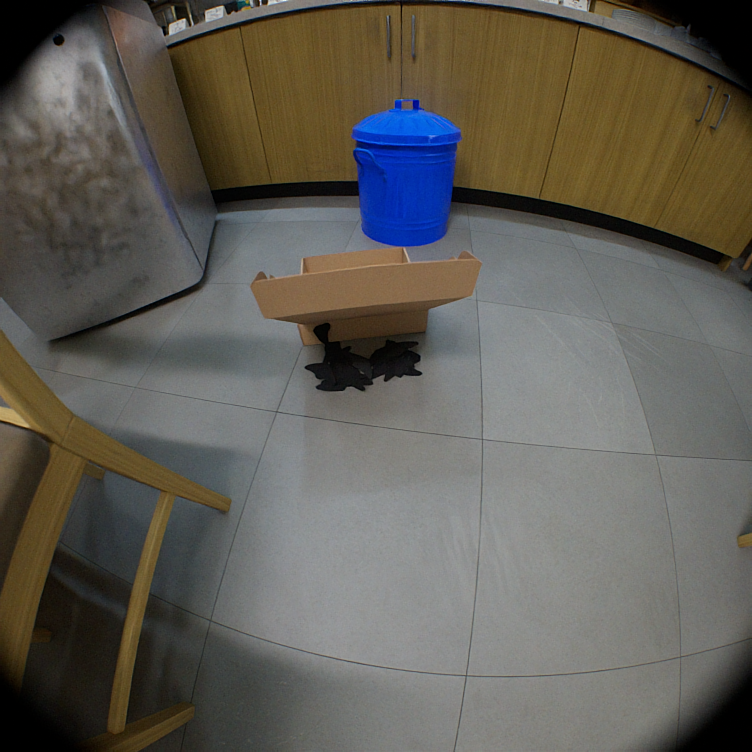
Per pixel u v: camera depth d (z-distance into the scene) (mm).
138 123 546
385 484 589
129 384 748
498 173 1084
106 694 324
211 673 381
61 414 221
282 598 468
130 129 514
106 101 429
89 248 664
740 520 456
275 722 339
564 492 557
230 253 1101
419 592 472
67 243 620
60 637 369
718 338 799
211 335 840
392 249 930
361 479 596
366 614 453
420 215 965
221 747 302
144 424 674
